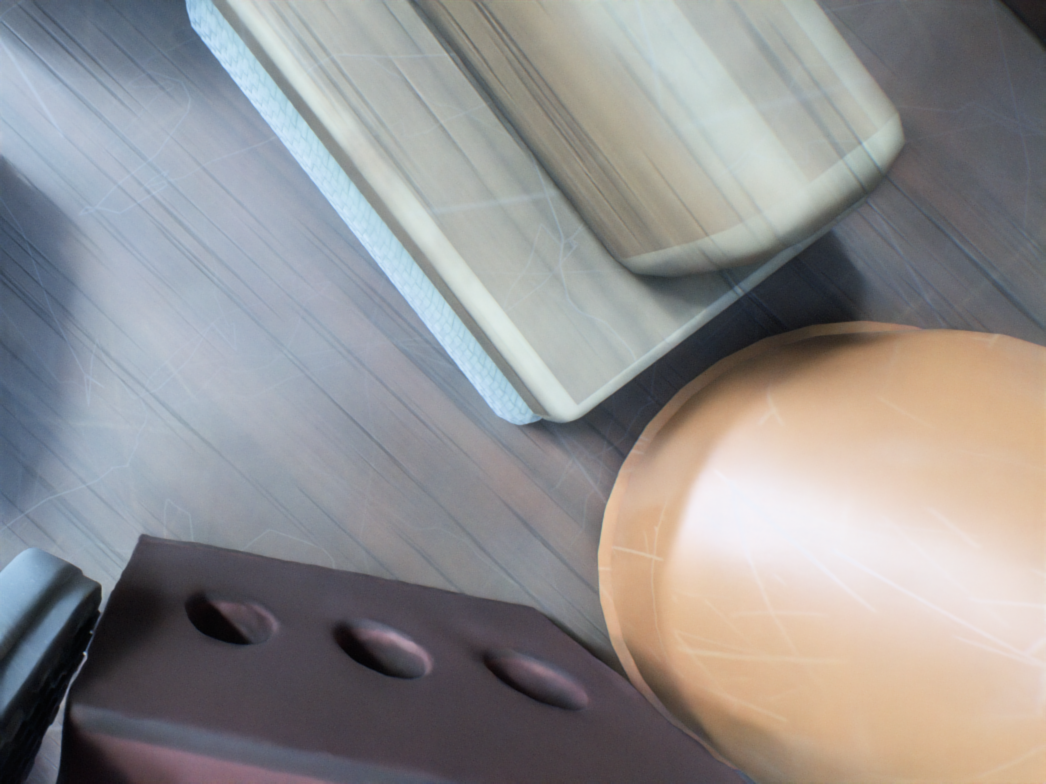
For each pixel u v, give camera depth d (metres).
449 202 0.079
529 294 0.079
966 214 0.097
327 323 0.101
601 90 0.059
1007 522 0.067
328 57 0.078
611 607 0.102
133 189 0.101
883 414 0.079
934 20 0.096
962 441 0.073
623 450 0.101
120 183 0.101
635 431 0.101
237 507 0.103
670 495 0.091
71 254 0.102
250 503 0.103
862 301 0.098
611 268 0.079
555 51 0.060
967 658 0.067
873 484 0.075
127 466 0.103
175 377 0.102
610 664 0.103
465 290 0.080
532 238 0.079
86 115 0.100
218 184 0.100
